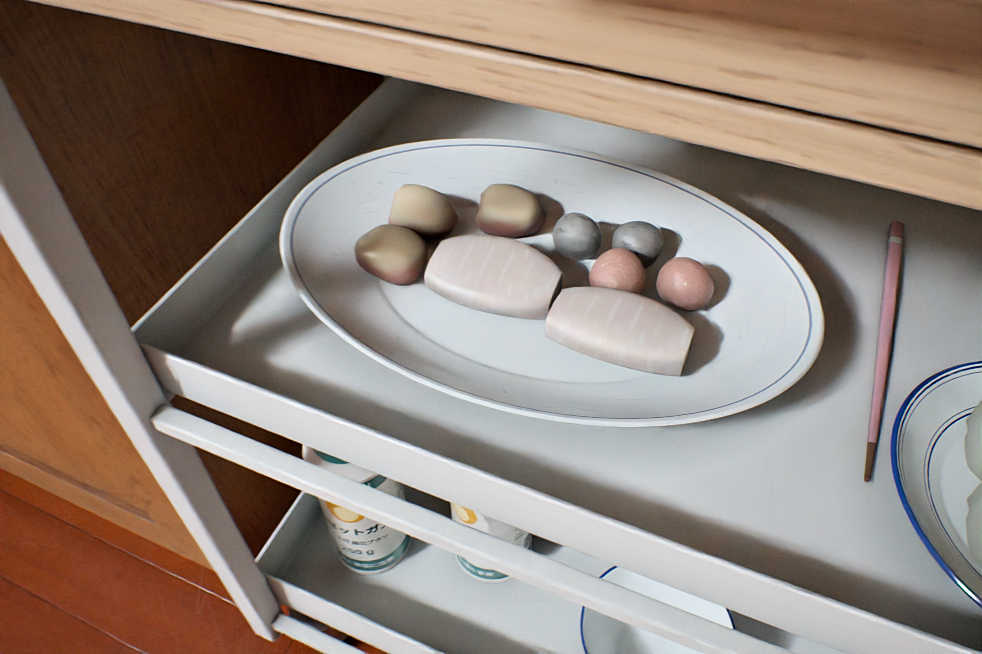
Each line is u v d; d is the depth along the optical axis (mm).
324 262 446
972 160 136
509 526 564
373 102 555
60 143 403
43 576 777
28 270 323
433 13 158
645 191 485
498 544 349
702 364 401
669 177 480
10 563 786
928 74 127
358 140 551
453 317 431
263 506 732
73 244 322
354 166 495
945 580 330
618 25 143
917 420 367
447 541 352
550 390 389
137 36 429
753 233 447
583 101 160
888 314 434
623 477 369
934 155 138
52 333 462
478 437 386
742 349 403
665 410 365
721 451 379
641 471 371
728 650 315
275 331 437
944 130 132
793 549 342
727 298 434
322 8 168
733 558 339
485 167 509
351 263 456
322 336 434
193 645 728
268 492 733
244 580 552
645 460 375
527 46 154
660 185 482
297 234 451
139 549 798
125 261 473
